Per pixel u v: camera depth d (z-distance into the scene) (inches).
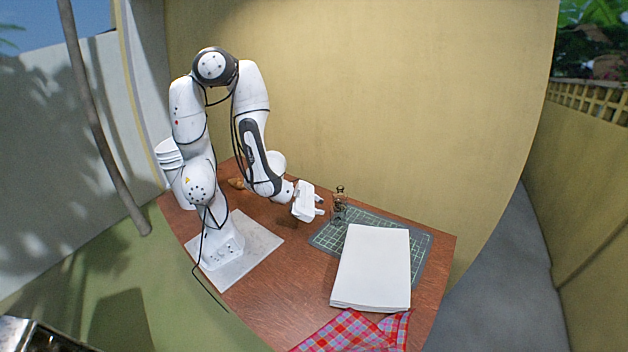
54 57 28.66
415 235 29.77
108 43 46.43
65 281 35.68
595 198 24.80
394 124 31.38
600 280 15.96
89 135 53.07
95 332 26.15
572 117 39.06
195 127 18.81
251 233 31.95
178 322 38.58
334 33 29.18
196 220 35.02
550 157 56.19
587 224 26.18
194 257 26.88
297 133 45.30
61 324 22.45
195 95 17.66
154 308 40.31
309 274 25.63
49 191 38.80
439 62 22.20
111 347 24.80
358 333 17.66
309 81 37.07
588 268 21.06
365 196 41.88
